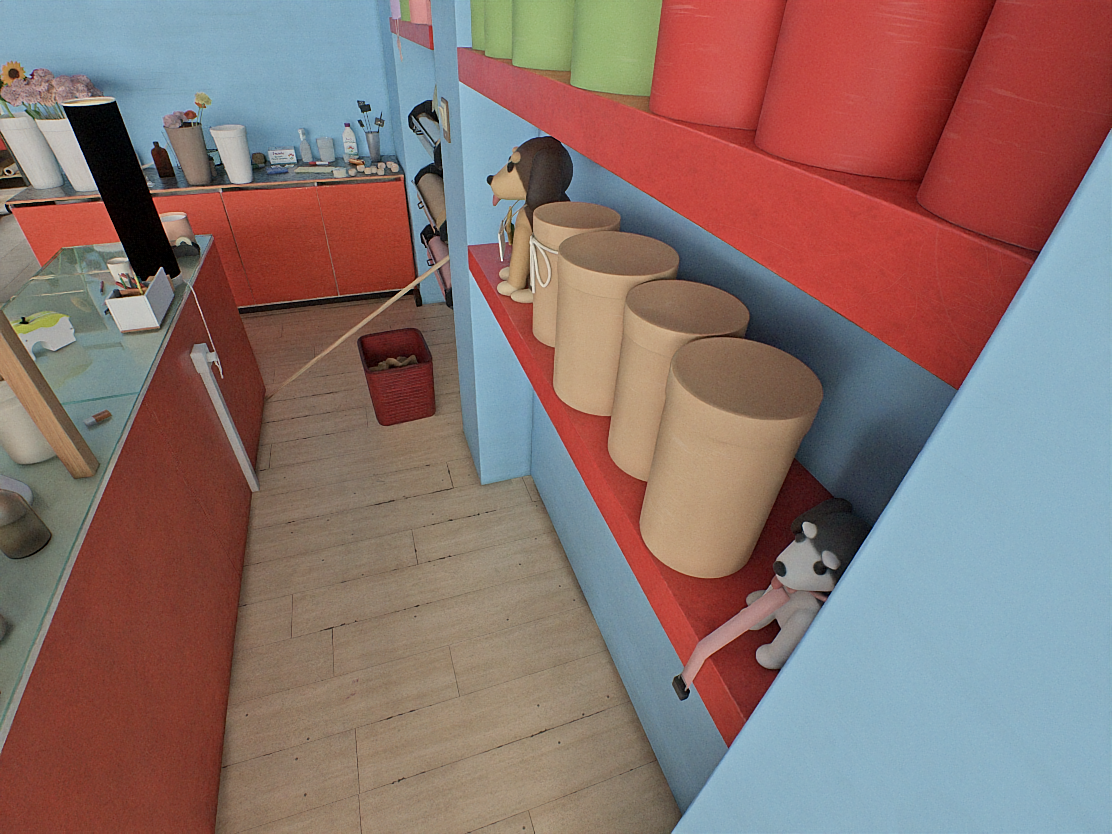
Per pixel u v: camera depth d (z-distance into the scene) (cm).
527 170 105.9
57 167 309.9
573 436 87.1
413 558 218.1
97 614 110.5
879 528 24.0
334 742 162.1
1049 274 16.1
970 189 24.5
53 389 149.7
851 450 71.7
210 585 174.5
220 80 337.1
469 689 177.2
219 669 168.3
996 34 22.8
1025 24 21.2
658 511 62.9
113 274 203.5
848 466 72.7
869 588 25.2
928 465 21.2
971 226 24.7
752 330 87.0
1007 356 17.7
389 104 377.7
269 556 215.4
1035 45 20.9
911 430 62.5
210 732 152.6
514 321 113.6
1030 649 18.4
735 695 53.1
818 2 30.5
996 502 18.8
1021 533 18.1
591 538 187.0
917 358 28.1
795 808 33.7
